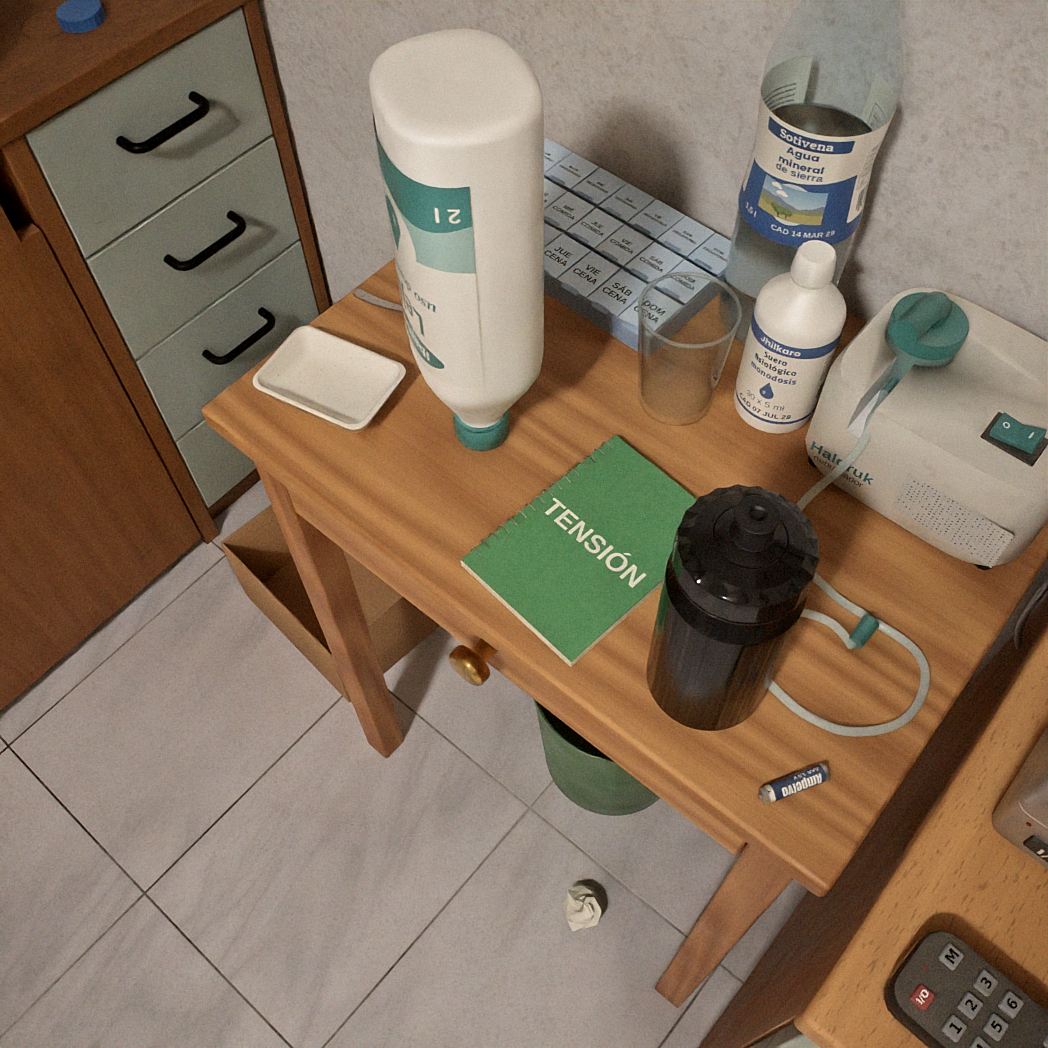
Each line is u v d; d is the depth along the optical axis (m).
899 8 0.631
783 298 0.658
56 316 1.093
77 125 0.987
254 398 0.772
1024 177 0.651
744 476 0.728
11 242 1.000
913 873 0.500
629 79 0.820
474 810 1.326
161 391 1.287
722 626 0.508
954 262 0.731
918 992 0.452
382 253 1.278
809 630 0.662
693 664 0.546
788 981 0.757
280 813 1.326
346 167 1.198
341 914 1.257
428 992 1.208
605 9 0.787
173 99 1.058
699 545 0.495
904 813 0.790
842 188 0.657
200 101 1.062
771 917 1.248
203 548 1.545
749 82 0.745
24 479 1.184
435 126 0.487
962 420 0.637
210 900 1.267
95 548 1.348
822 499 0.716
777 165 0.655
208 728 1.390
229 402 0.770
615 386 0.773
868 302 0.810
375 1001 1.203
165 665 1.442
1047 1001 0.467
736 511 0.479
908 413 0.640
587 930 1.244
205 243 1.207
